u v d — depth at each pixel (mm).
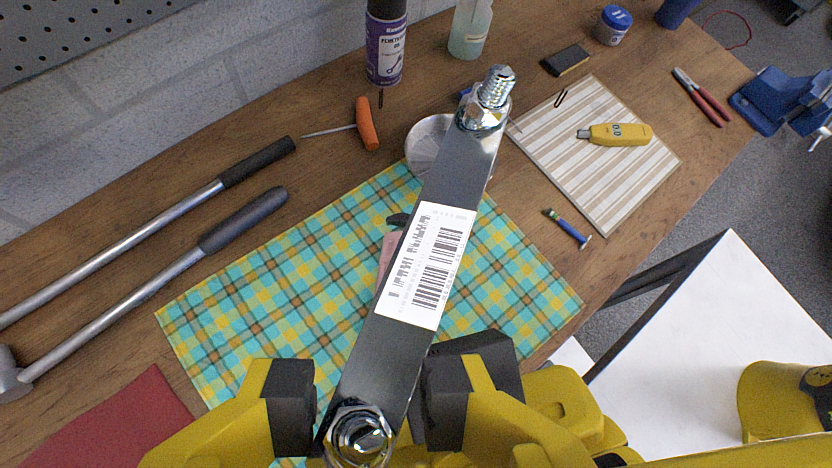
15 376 439
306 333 534
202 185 598
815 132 754
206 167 610
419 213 121
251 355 514
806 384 448
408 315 104
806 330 585
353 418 78
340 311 550
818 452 55
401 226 599
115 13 389
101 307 511
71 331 494
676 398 521
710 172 729
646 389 522
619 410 507
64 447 439
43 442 441
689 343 554
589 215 650
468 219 117
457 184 124
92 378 476
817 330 587
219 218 581
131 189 582
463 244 113
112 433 454
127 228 558
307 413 82
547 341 568
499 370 210
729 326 572
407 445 250
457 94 719
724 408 522
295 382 83
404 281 109
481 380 87
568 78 771
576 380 278
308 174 625
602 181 679
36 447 438
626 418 504
